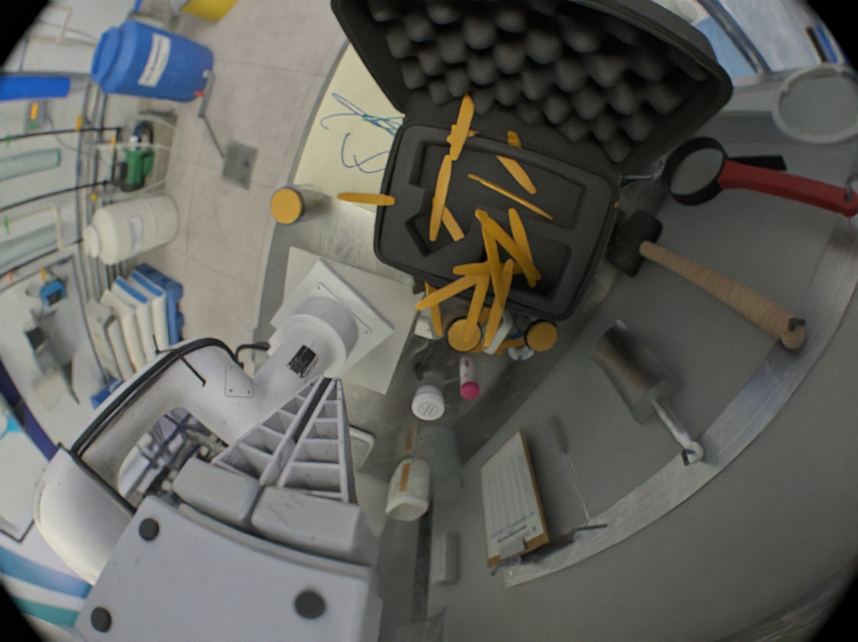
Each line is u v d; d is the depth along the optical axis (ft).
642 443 0.875
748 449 0.441
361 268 1.488
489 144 0.937
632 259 1.105
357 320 1.552
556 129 0.816
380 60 0.648
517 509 1.226
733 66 1.681
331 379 0.340
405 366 1.784
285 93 3.016
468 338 1.311
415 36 0.511
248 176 3.659
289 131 3.330
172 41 1.588
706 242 0.835
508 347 1.585
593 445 1.130
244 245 4.249
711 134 0.796
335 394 0.336
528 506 1.168
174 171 3.512
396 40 0.572
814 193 0.246
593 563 0.759
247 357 5.475
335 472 0.224
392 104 0.872
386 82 0.745
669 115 0.446
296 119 3.240
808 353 0.318
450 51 0.560
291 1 2.152
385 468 2.380
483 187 1.136
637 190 1.150
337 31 2.533
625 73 0.421
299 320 1.310
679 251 0.994
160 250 4.308
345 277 1.509
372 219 1.357
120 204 2.684
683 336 0.869
